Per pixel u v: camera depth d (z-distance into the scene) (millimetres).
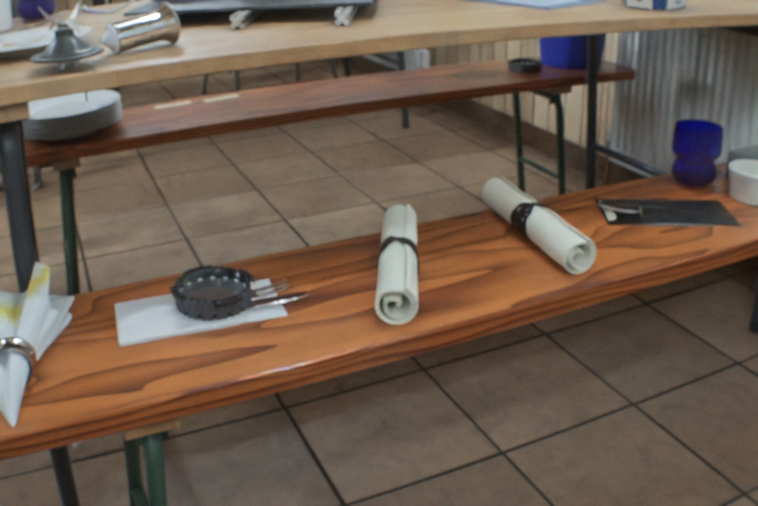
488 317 901
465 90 1926
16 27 1293
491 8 1236
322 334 868
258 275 1005
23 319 809
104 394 765
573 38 2082
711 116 2010
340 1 1133
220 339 861
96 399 757
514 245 1072
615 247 1059
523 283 969
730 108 1940
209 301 864
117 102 1658
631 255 1035
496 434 1423
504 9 1225
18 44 1060
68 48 862
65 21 864
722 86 1946
